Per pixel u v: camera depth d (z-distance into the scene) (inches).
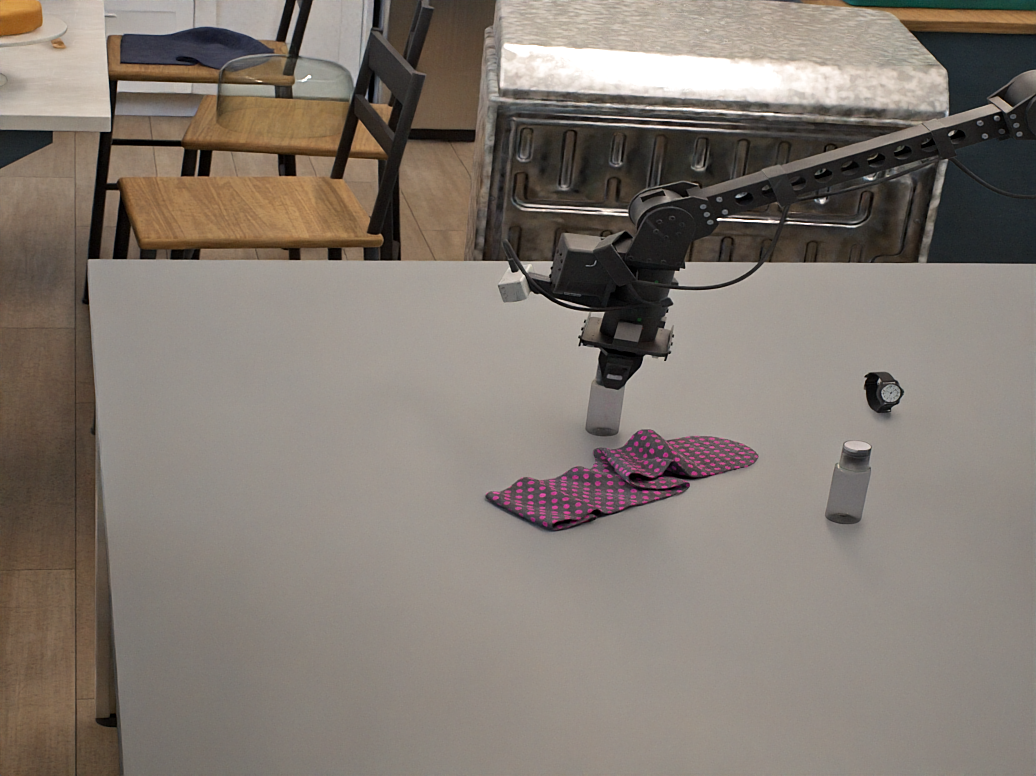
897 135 87.20
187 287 106.16
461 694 70.09
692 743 68.13
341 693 69.64
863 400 97.66
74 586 137.25
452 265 112.20
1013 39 174.19
